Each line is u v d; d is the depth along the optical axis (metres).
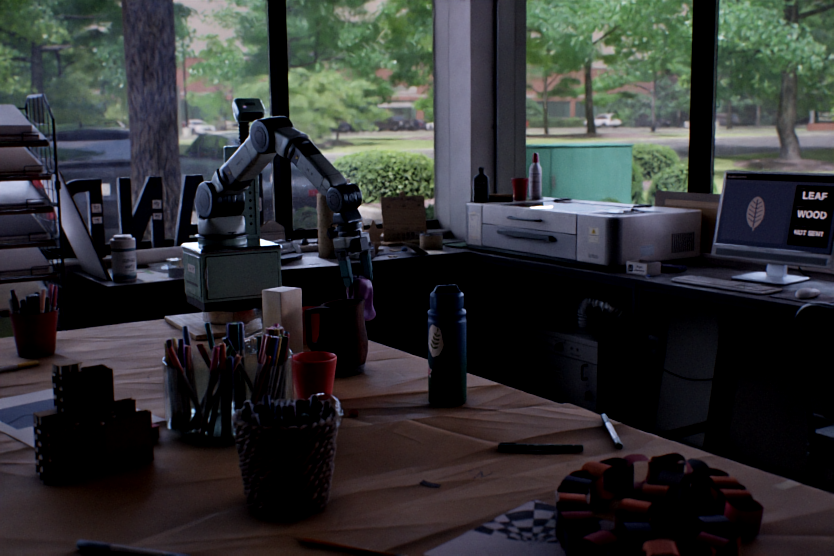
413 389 2.365
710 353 4.727
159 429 2.076
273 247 3.097
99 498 1.692
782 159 25.609
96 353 2.787
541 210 4.825
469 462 1.849
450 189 5.905
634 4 23.359
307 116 30.855
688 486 1.636
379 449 1.893
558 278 5.659
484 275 5.863
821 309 2.817
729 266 4.651
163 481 1.769
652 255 4.582
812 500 1.643
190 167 17.771
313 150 2.733
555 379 5.237
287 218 5.417
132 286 4.326
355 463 1.831
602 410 5.016
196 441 1.994
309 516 1.602
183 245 3.149
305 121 32.652
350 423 2.101
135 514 1.620
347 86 33.537
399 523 1.570
